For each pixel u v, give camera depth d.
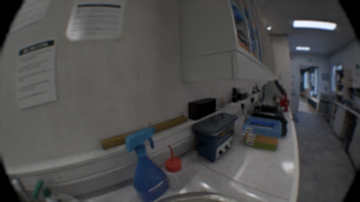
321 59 1.937
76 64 0.239
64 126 0.228
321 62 1.977
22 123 0.098
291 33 1.660
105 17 0.262
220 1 0.291
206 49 0.400
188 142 0.601
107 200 0.254
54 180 0.140
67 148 0.232
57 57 0.185
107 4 0.248
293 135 0.536
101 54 0.290
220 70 0.377
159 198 0.304
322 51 1.616
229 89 0.884
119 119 0.364
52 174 0.141
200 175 0.413
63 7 0.134
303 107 3.680
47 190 0.090
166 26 0.435
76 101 0.256
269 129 0.474
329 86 1.841
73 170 0.199
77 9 0.178
